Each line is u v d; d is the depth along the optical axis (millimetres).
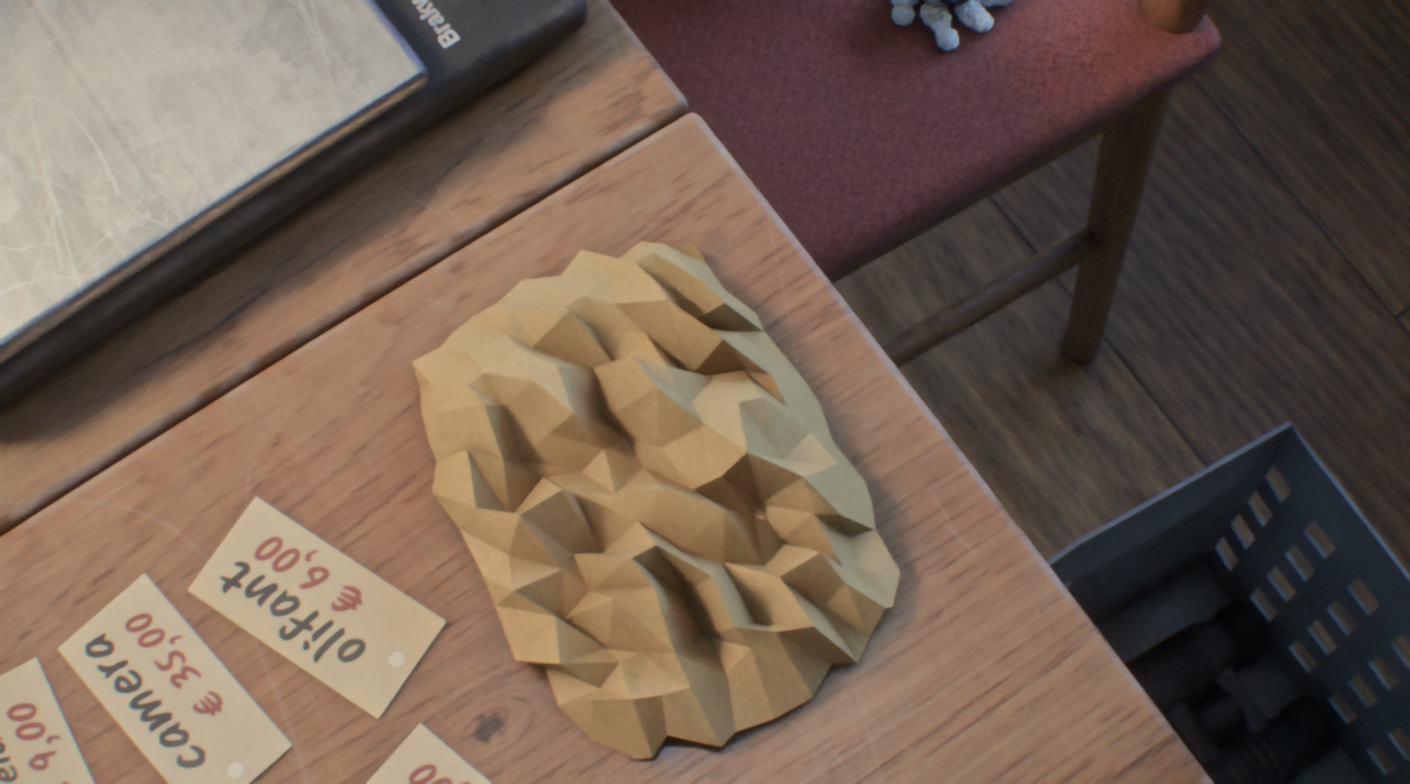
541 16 656
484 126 666
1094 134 1073
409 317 640
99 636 600
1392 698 1242
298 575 608
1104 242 1256
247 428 626
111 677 596
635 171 660
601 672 584
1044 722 595
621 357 620
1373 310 1470
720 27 1019
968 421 1435
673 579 590
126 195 619
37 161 623
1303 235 1492
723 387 609
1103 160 1168
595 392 619
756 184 986
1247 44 1552
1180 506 1206
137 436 626
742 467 595
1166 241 1488
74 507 616
